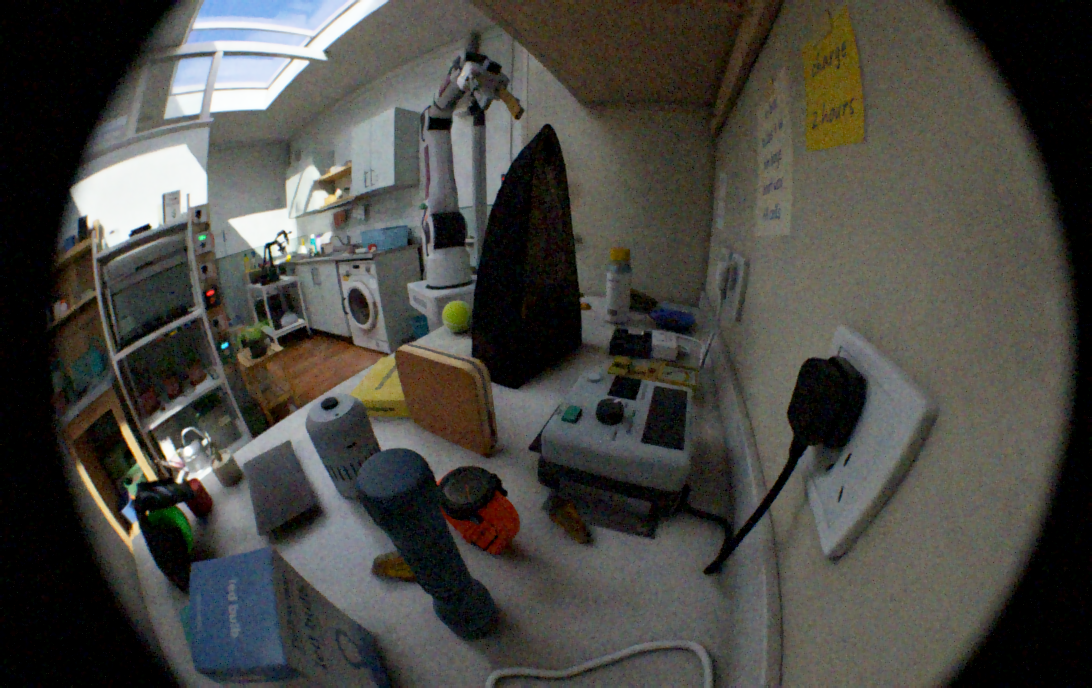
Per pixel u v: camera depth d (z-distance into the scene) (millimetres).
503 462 299
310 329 3055
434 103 710
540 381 451
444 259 878
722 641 125
